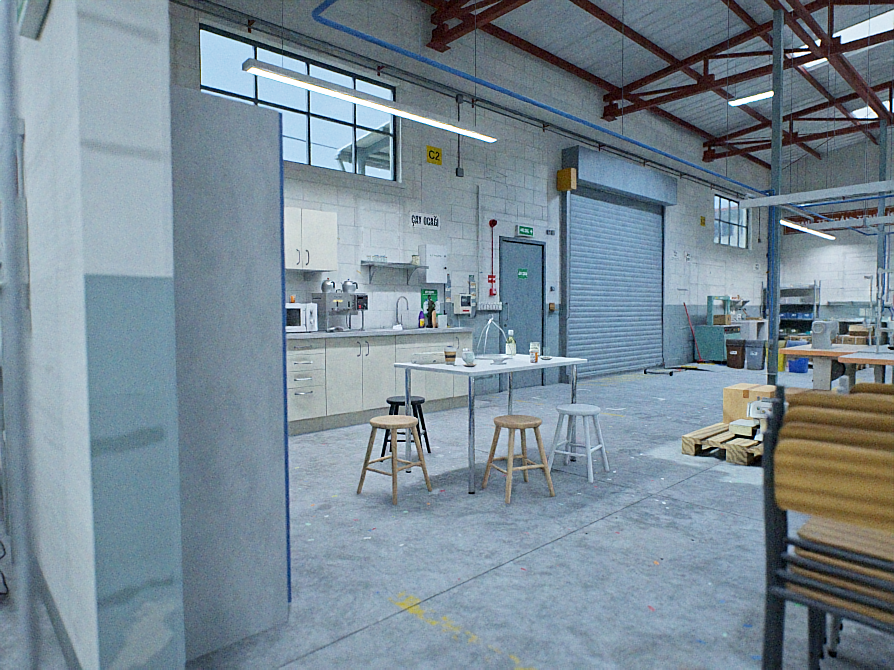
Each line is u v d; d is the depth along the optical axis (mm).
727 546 2607
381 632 1927
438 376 6043
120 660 1390
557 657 1781
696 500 3241
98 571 1353
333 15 5671
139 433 1406
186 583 1758
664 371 9573
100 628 1359
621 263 9482
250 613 1904
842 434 1191
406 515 3034
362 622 1989
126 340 1380
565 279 8368
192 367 1752
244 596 1888
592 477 3597
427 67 6527
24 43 1995
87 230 1317
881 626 1163
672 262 10824
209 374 1788
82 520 1440
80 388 1392
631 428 5223
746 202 4976
